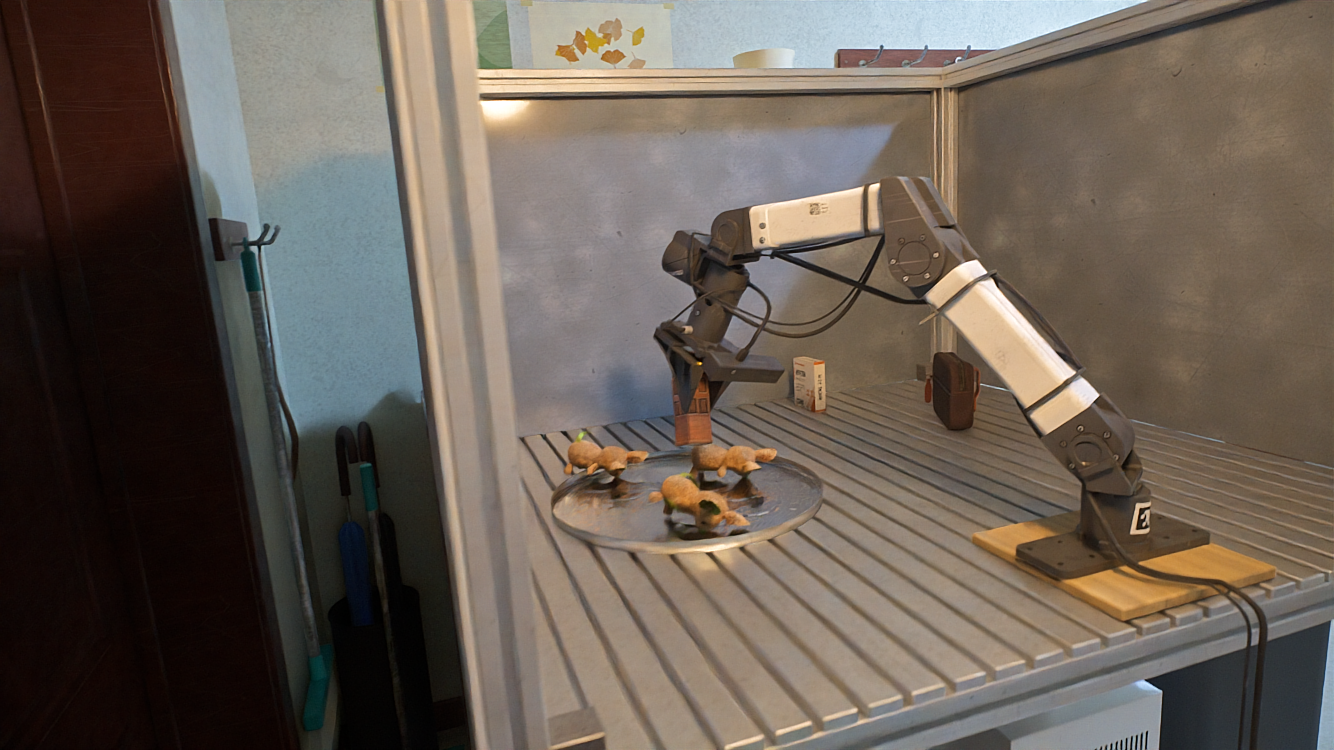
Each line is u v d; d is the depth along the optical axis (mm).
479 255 454
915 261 840
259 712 1267
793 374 1643
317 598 1853
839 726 595
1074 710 1137
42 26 1034
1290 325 1062
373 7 1731
